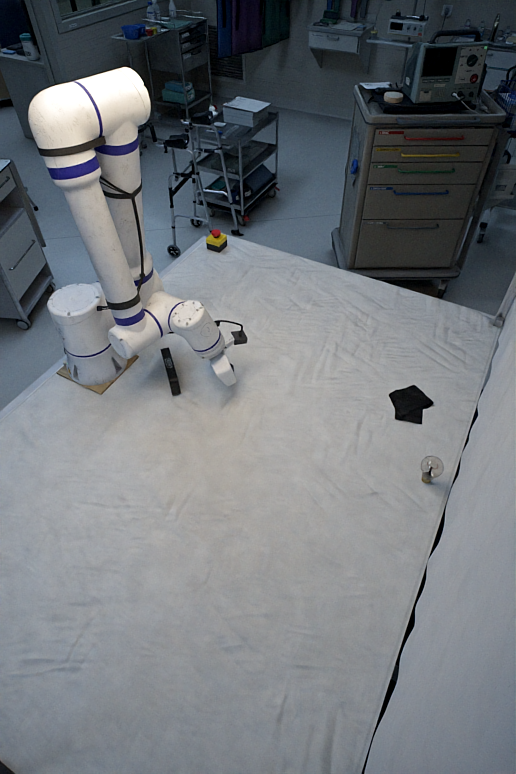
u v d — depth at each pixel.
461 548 0.855
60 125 0.997
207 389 1.588
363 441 1.448
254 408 1.534
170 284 1.971
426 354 1.698
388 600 1.139
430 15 4.461
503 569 0.563
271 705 0.998
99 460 1.402
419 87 2.385
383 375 1.630
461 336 1.761
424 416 1.512
